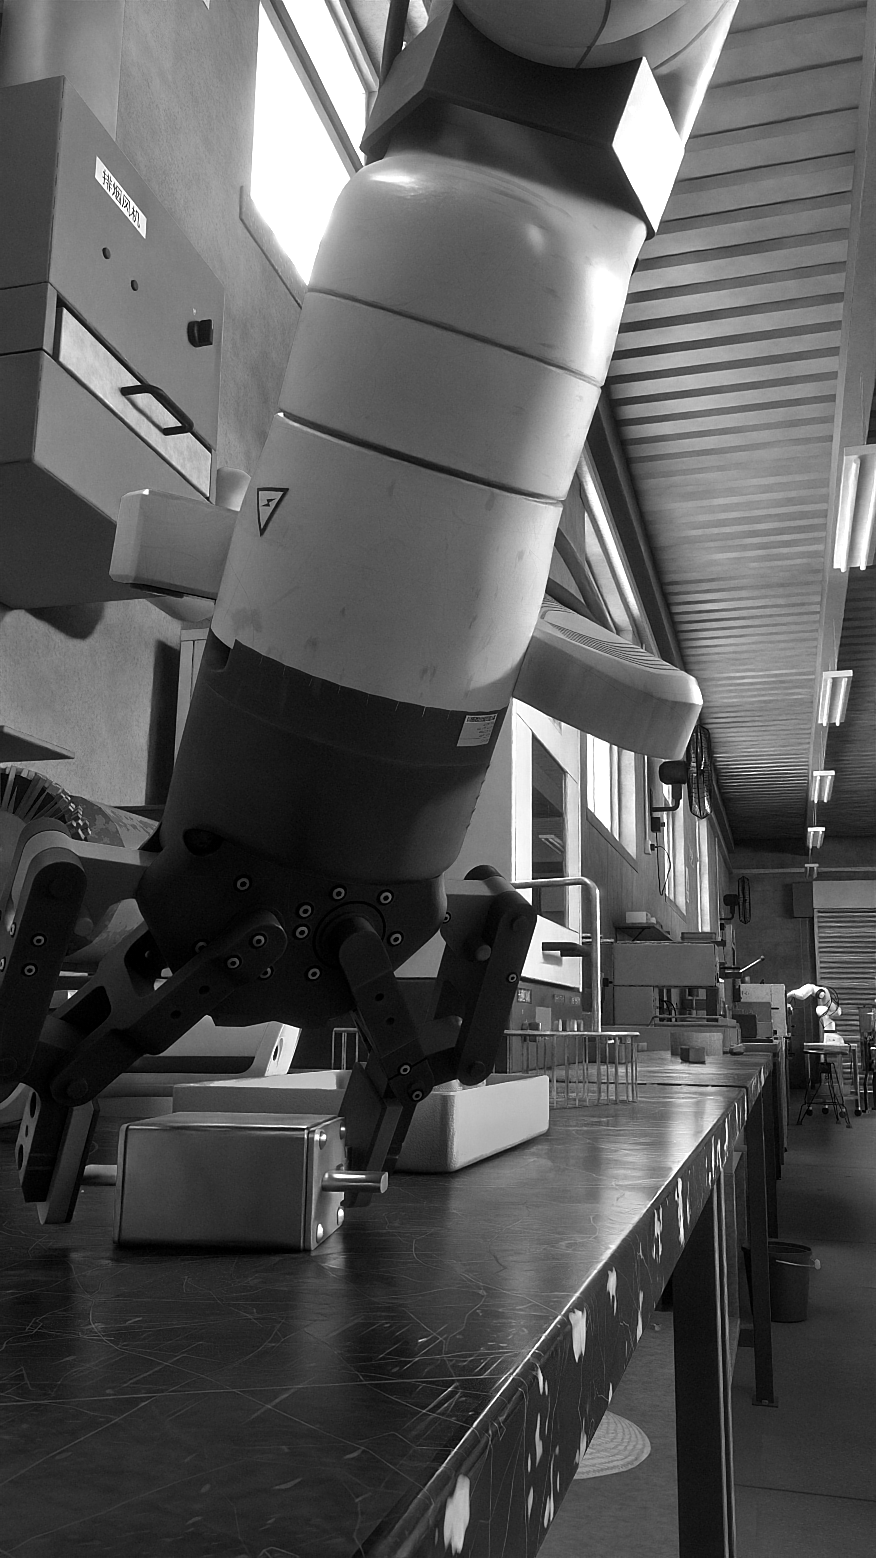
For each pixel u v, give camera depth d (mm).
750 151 4196
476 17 252
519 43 251
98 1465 155
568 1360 231
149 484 1177
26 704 1377
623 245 267
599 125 258
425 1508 145
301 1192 302
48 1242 310
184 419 1174
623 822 7127
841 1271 4474
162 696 1682
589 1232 335
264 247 2080
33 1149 307
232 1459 158
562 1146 575
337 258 253
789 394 5781
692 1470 1083
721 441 6248
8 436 1005
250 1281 266
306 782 270
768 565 7913
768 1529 2160
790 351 5417
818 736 11285
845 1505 2276
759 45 3750
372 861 278
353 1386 190
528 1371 202
